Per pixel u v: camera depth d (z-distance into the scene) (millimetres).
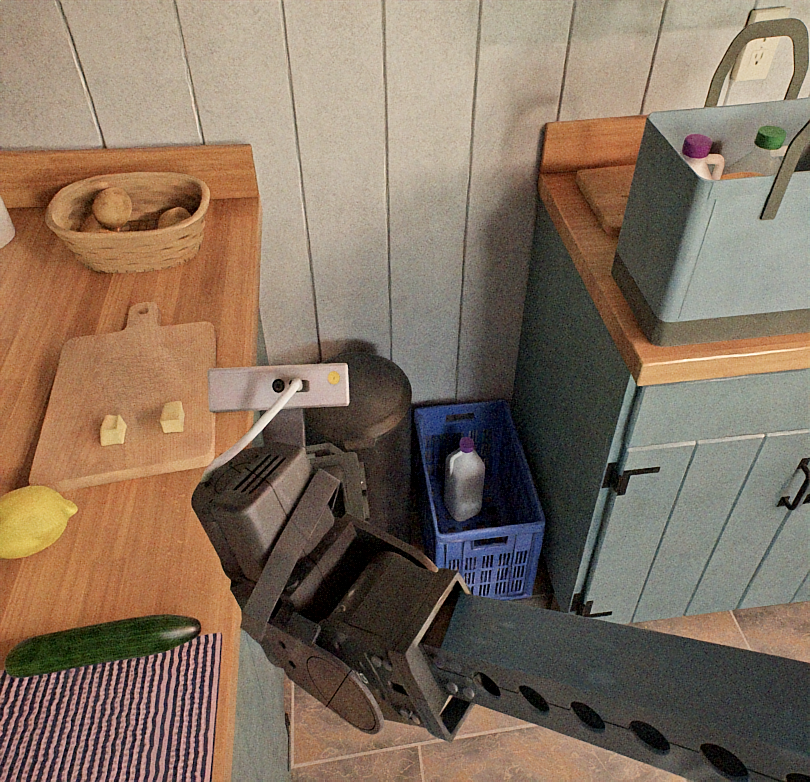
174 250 1259
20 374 1080
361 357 1695
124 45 1303
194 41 1315
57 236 1352
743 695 239
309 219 1571
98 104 1358
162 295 1228
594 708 273
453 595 352
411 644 317
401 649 318
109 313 1190
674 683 254
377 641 333
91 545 866
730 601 1695
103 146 1410
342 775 1563
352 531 407
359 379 1622
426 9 1341
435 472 2108
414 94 1435
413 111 1456
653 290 1124
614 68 1471
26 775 687
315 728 1631
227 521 371
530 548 1728
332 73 1385
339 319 1755
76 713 724
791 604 1880
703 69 1506
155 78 1344
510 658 300
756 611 1863
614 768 1584
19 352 1116
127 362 1072
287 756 1408
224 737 710
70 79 1326
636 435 1260
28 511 819
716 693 244
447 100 1454
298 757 1588
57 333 1150
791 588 1697
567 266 1463
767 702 234
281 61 1358
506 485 2023
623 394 1225
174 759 693
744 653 251
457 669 323
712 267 1055
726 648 256
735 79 1509
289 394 384
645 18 1420
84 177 1398
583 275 1348
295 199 1536
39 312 1188
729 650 255
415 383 1933
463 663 320
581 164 1570
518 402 1955
